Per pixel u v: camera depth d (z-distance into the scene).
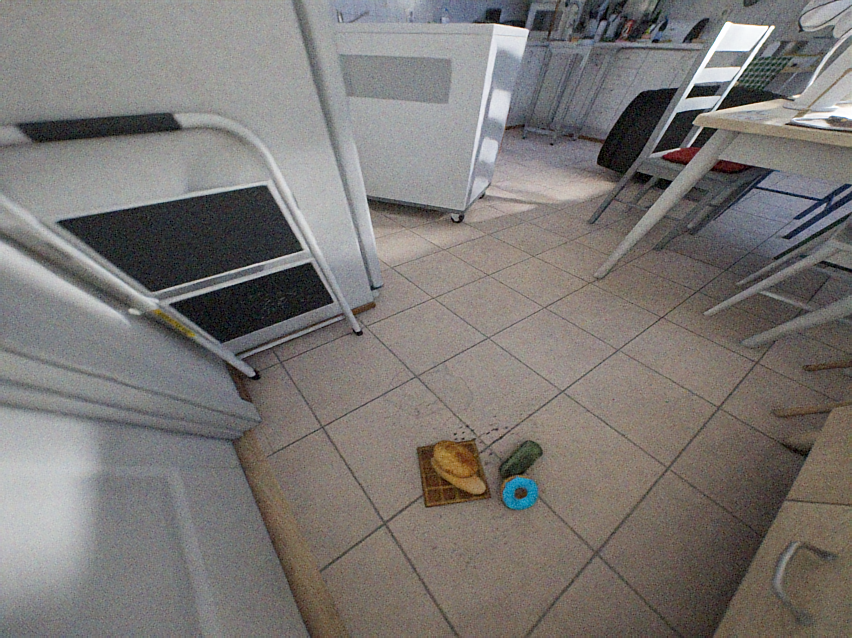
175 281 0.568
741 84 2.090
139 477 0.445
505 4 2.847
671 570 0.584
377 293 1.133
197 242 0.544
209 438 0.668
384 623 0.525
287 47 0.439
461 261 1.393
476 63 0.994
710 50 1.004
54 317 0.404
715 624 0.530
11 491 0.297
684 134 1.749
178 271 0.558
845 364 0.862
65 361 0.355
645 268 1.374
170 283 0.565
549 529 0.630
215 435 0.680
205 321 0.660
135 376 0.449
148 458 0.471
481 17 2.821
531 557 0.595
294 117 0.514
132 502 0.398
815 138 0.616
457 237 1.564
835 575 0.398
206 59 0.404
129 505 0.391
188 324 0.645
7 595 0.243
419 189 1.519
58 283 0.464
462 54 0.986
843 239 0.781
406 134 1.290
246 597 0.448
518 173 2.346
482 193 1.783
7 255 0.409
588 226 1.682
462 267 1.357
